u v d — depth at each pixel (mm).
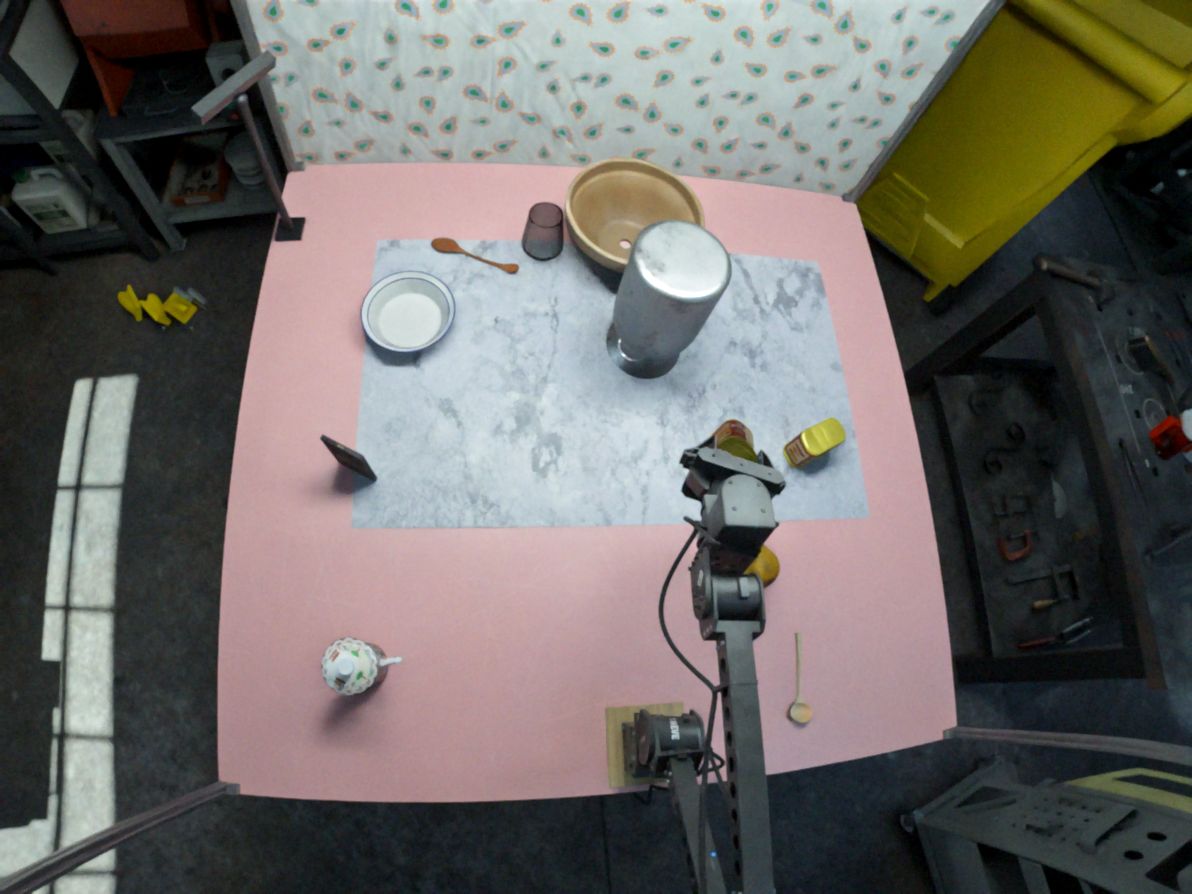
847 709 1072
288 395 1111
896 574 1168
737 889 526
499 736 983
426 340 1166
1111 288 1366
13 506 1590
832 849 1634
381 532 1060
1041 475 1910
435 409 1141
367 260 1220
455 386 1160
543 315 1231
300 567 1021
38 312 1796
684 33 1014
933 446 2111
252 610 985
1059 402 2030
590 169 1211
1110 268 1457
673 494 1153
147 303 1799
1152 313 1435
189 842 1398
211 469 1737
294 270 1192
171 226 1847
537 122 1228
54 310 1807
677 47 1047
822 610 1125
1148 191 2824
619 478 1148
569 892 1516
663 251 956
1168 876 1033
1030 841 1190
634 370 1210
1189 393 1276
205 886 1366
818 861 1618
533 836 1555
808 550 1158
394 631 1012
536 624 1049
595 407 1185
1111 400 1288
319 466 1079
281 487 1058
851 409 1269
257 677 953
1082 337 1335
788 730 1047
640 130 1262
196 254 1948
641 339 1072
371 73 1058
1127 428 1270
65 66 1320
